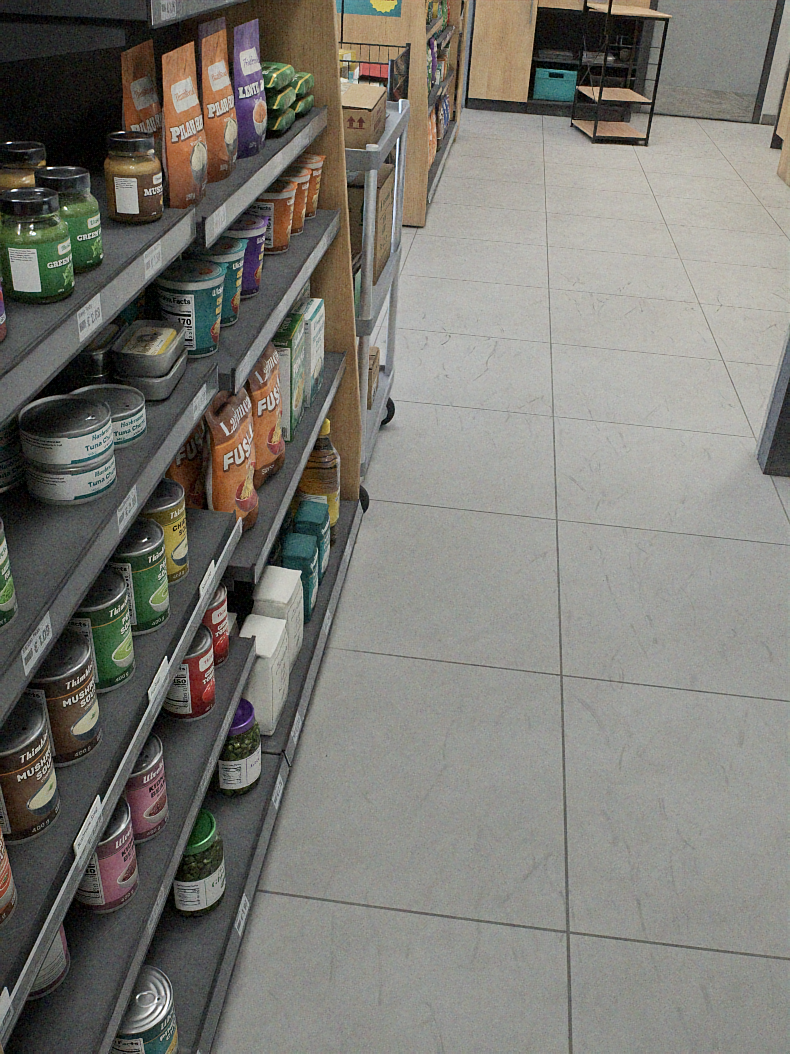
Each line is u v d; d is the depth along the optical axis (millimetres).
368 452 2386
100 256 945
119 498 951
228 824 1458
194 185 1186
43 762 850
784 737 1881
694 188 5707
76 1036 936
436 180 4966
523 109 7466
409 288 3928
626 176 5858
